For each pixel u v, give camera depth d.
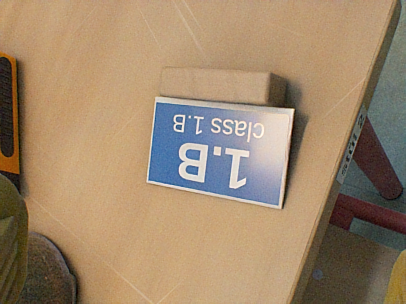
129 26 0.390
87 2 0.419
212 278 0.307
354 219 0.893
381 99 0.921
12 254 0.104
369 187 0.894
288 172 0.301
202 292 0.308
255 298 0.292
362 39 0.299
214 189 0.317
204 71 0.304
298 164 0.299
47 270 0.337
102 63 0.394
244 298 0.295
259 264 0.296
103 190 0.364
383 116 0.912
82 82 0.399
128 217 0.348
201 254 0.315
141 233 0.339
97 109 0.385
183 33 0.363
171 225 0.330
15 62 0.437
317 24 0.315
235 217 0.310
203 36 0.354
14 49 0.449
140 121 0.363
